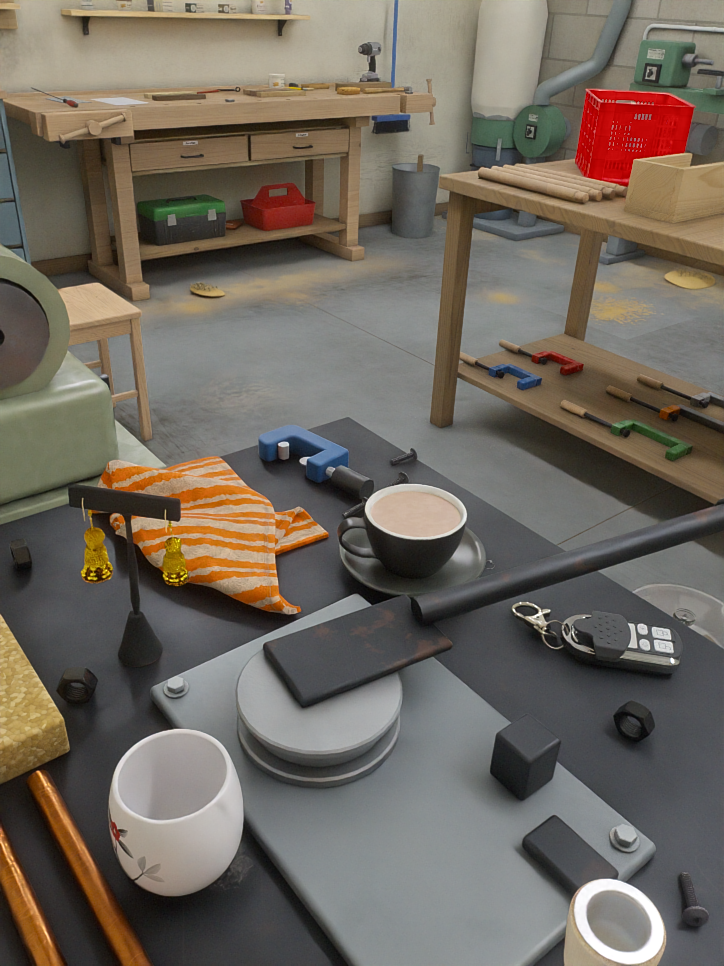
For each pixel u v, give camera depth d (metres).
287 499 0.837
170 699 0.582
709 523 0.667
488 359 2.970
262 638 0.640
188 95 3.800
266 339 3.596
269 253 4.754
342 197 4.575
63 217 4.177
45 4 3.730
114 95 3.846
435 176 5.032
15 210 3.598
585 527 2.412
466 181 2.452
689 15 4.447
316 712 0.531
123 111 3.409
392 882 0.469
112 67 4.019
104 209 4.076
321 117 4.088
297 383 3.210
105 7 3.887
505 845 0.492
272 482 0.864
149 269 4.402
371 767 0.530
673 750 0.575
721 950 0.454
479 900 0.461
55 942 0.432
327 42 4.668
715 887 0.487
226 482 0.796
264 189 4.425
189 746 0.487
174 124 3.648
